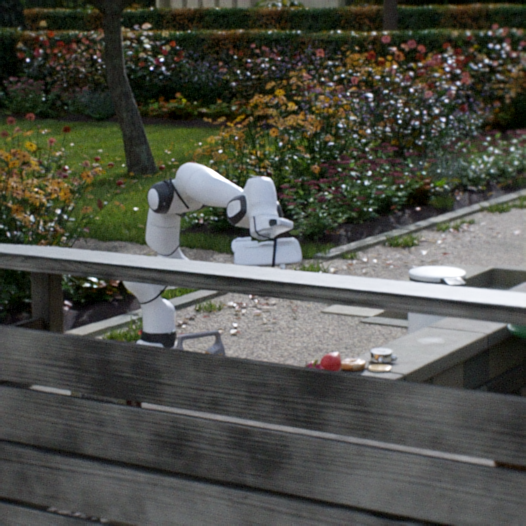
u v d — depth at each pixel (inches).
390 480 91.46
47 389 124.53
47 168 336.71
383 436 91.27
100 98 831.49
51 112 826.80
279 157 437.18
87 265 101.05
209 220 457.79
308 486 94.75
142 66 799.69
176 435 99.82
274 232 178.81
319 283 94.15
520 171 531.88
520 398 86.32
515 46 707.07
